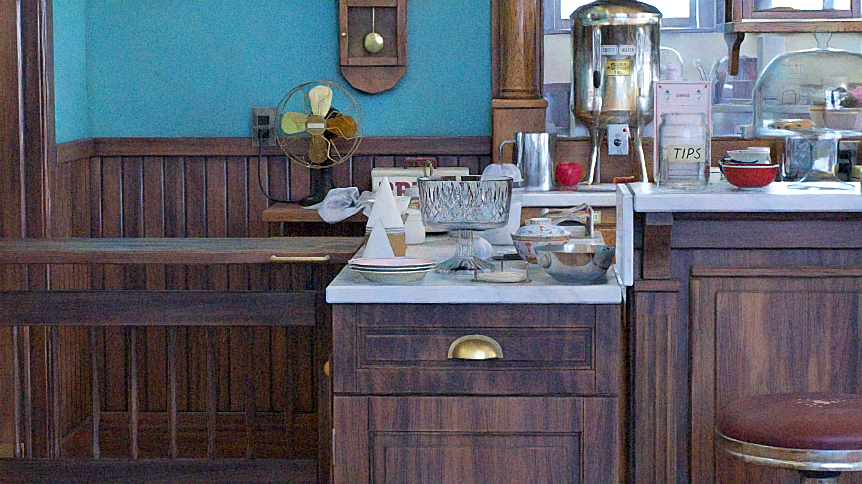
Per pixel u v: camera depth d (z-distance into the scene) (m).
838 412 3.278
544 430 3.746
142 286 6.618
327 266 6.584
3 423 5.978
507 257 4.153
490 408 3.747
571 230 4.622
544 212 4.673
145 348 6.637
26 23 5.916
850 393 3.794
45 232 5.975
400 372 3.749
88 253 4.384
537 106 6.313
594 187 6.055
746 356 3.797
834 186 3.859
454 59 6.509
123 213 6.601
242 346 6.620
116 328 6.634
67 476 4.575
